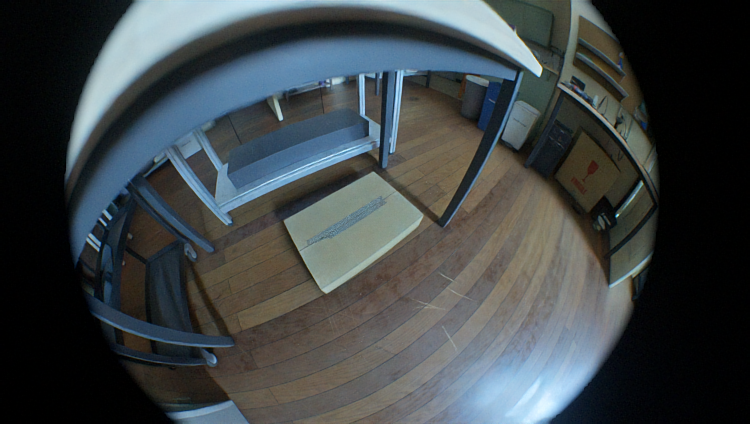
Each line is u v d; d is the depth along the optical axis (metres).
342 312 0.535
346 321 0.513
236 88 0.069
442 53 0.124
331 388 0.333
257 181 0.780
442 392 0.289
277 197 0.903
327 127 0.900
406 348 0.436
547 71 0.749
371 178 0.844
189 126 0.063
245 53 0.059
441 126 1.423
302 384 0.334
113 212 0.522
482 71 0.173
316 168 0.871
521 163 1.098
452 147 1.198
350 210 0.721
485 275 0.584
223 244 0.697
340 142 0.935
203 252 0.652
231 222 0.761
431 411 0.236
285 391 0.301
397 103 0.863
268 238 0.735
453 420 0.177
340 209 0.725
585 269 0.413
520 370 0.242
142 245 0.583
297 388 0.318
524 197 0.855
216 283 0.558
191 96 0.054
